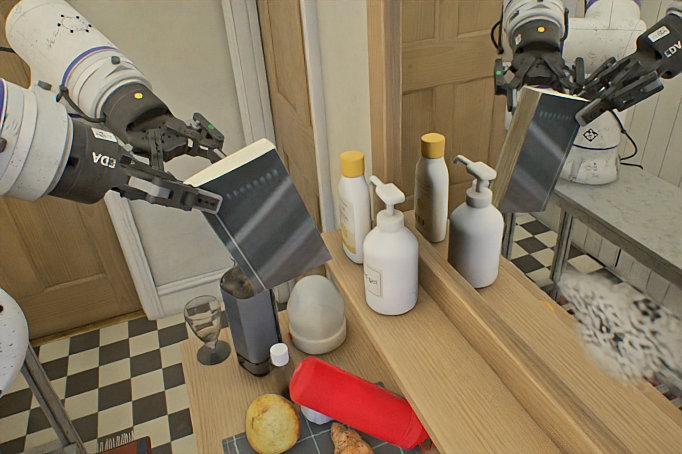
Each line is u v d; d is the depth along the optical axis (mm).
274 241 639
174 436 1814
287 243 646
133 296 2346
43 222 2050
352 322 1040
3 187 430
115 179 488
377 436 761
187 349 1003
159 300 2287
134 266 2175
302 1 918
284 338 1013
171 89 1899
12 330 314
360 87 819
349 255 775
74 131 464
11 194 445
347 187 713
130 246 2123
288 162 1911
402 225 626
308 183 1656
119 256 2227
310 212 1729
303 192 1799
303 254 660
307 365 740
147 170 524
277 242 641
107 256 2207
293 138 1698
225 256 2328
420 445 800
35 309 2202
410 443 763
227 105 2003
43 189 448
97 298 2285
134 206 2060
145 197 528
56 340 2261
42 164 434
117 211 2033
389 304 658
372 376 921
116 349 2192
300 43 1373
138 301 2368
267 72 1823
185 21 1807
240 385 920
